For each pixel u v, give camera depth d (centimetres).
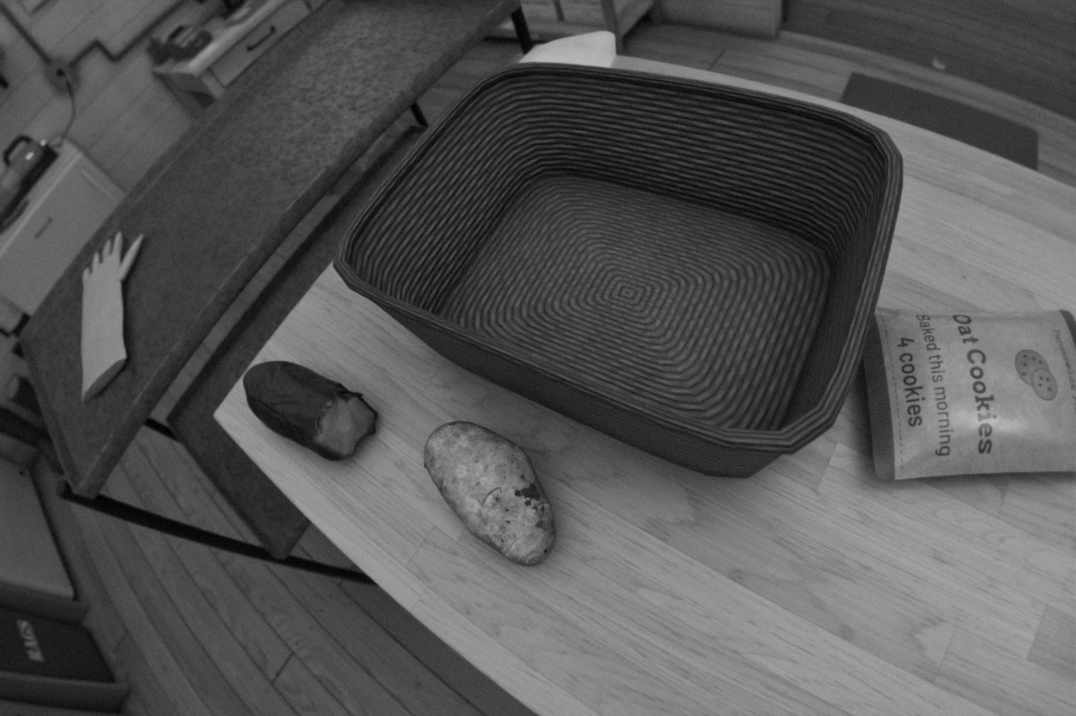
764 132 39.2
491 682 113.2
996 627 26.9
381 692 117.2
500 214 54.5
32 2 128.8
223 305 56.4
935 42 176.9
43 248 135.5
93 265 71.4
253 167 71.1
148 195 79.4
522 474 37.0
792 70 185.8
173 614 140.9
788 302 42.1
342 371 51.5
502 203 54.3
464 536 40.5
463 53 69.9
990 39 171.2
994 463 29.4
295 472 47.3
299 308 57.6
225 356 106.9
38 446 183.8
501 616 36.8
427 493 43.0
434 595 38.7
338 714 116.3
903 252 42.1
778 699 29.4
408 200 44.7
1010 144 144.1
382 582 40.2
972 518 30.9
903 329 35.3
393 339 51.7
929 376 32.6
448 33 74.9
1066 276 36.3
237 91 86.7
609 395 28.4
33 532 156.9
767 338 41.2
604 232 50.5
